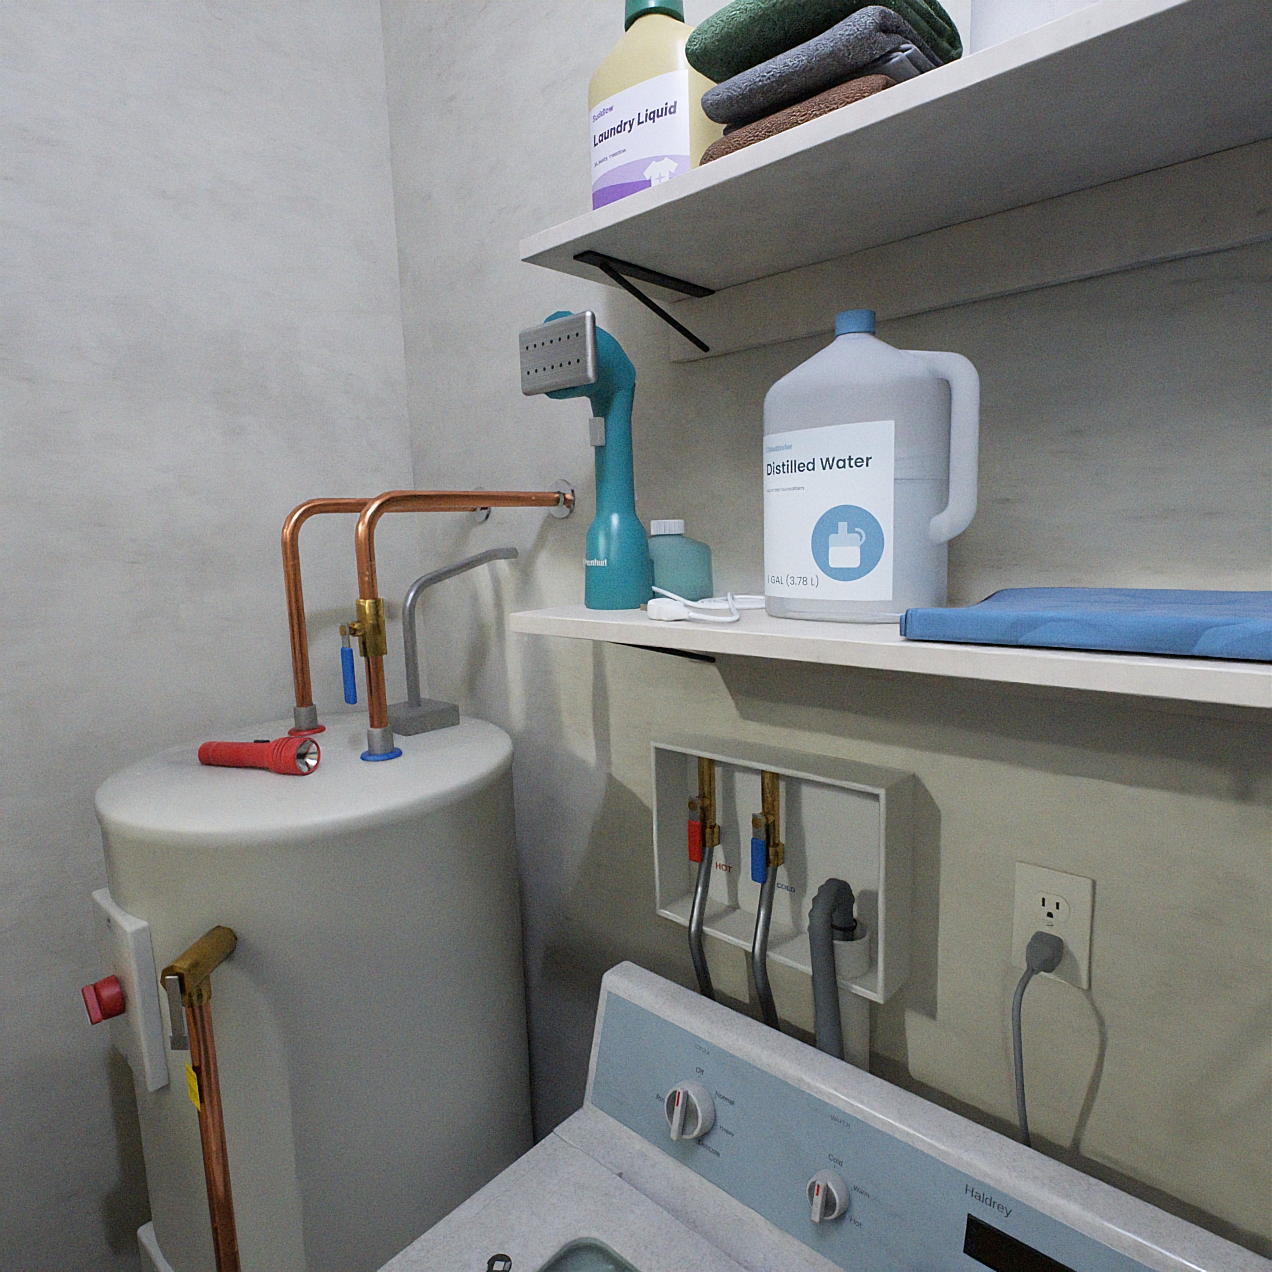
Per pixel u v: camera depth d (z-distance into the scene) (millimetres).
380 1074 866
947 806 847
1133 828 731
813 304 857
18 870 1048
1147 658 462
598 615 784
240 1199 854
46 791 1065
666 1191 876
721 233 754
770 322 895
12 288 1003
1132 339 684
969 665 517
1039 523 752
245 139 1194
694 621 710
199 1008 761
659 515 1065
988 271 736
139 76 1088
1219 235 621
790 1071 829
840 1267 765
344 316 1328
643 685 1124
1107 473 709
